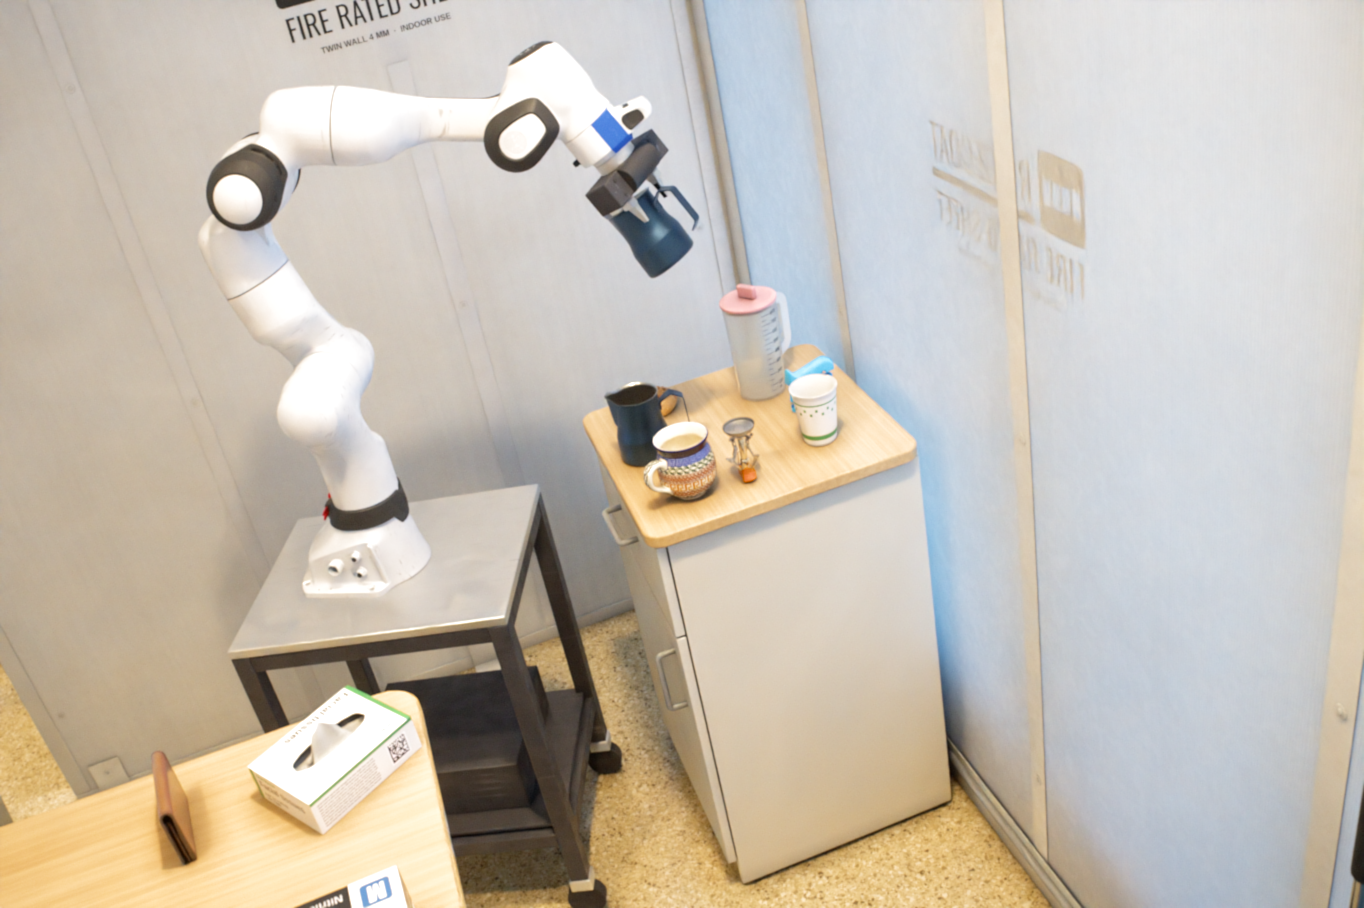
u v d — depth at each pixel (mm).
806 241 2236
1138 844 1672
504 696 2280
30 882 1317
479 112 1828
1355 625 1101
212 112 2242
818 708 2069
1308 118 975
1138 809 1642
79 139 2185
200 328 2394
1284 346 1090
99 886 1294
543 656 2894
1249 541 1229
